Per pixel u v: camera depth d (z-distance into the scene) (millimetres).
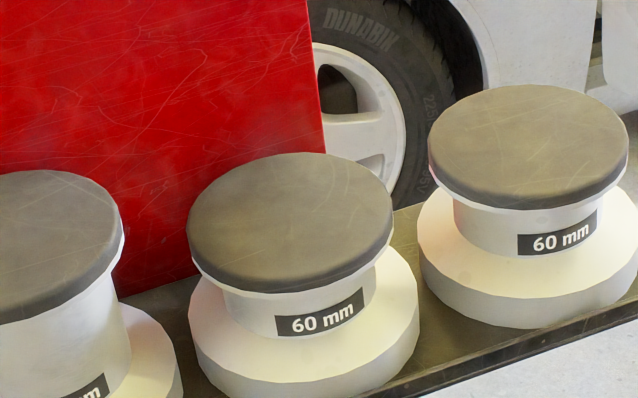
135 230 742
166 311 750
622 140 686
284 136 742
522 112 719
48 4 642
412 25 1843
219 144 729
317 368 658
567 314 697
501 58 1911
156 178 726
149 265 760
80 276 582
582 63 1981
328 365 659
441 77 1908
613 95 2072
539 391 1893
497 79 1933
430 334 707
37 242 604
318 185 684
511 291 692
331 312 660
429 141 708
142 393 655
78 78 672
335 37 1796
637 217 733
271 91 721
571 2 1886
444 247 724
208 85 703
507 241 695
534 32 1900
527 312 694
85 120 688
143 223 741
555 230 688
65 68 666
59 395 625
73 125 687
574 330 689
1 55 648
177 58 687
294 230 653
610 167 668
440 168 686
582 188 659
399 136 1947
